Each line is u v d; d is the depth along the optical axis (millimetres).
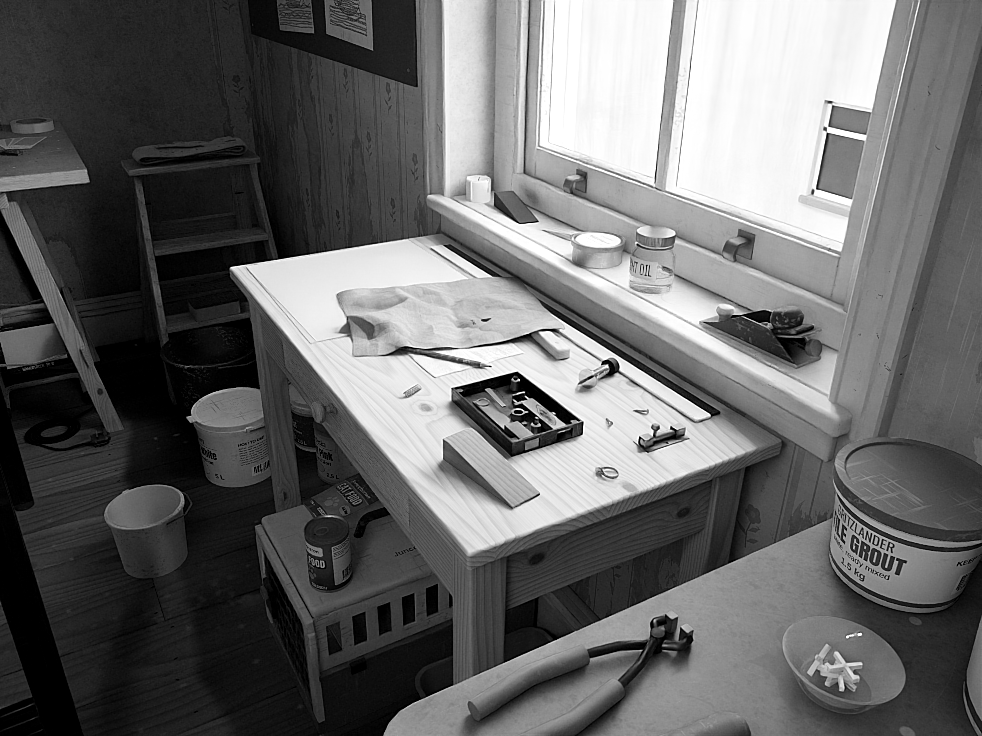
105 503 2141
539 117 1593
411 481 913
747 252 1195
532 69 1570
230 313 2649
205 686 1620
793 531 1065
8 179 1986
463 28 1574
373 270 1497
